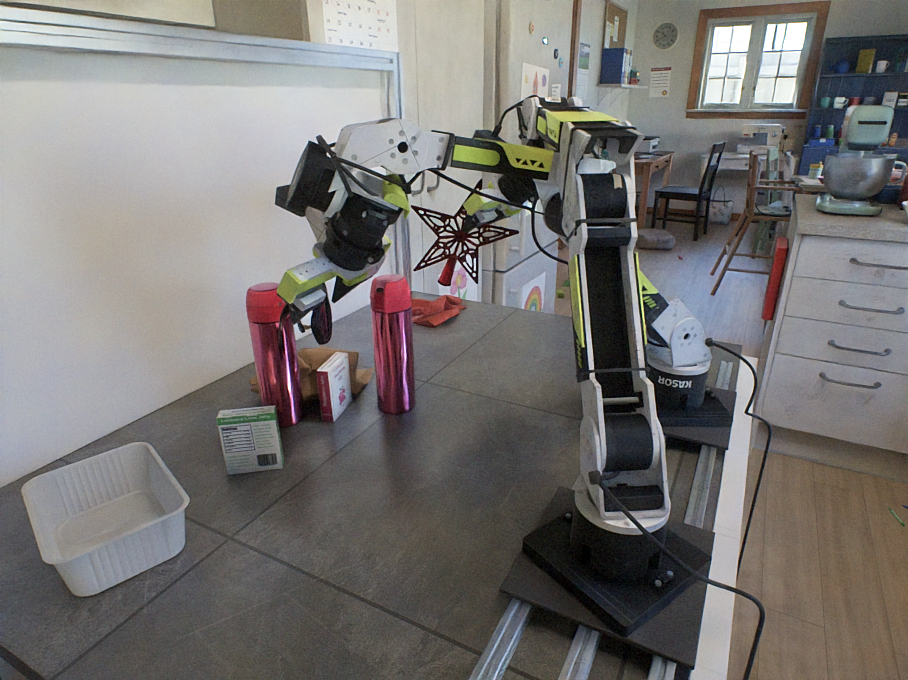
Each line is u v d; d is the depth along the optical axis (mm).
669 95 6265
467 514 712
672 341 822
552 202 726
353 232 632
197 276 983
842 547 1744
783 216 3706
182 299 965
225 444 771
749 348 3134
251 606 585
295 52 1050
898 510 1898
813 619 1504
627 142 570
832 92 5568
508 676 512
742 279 4328
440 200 1910
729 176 6263
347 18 1363
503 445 854
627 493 546
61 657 532
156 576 622
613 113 6016
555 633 553
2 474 766
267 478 783
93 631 558
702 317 3582
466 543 666
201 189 960
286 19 1283
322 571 628
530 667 520
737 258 4897
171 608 583
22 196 730
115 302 863
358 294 1403
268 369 859
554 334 1256
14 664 547
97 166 805
